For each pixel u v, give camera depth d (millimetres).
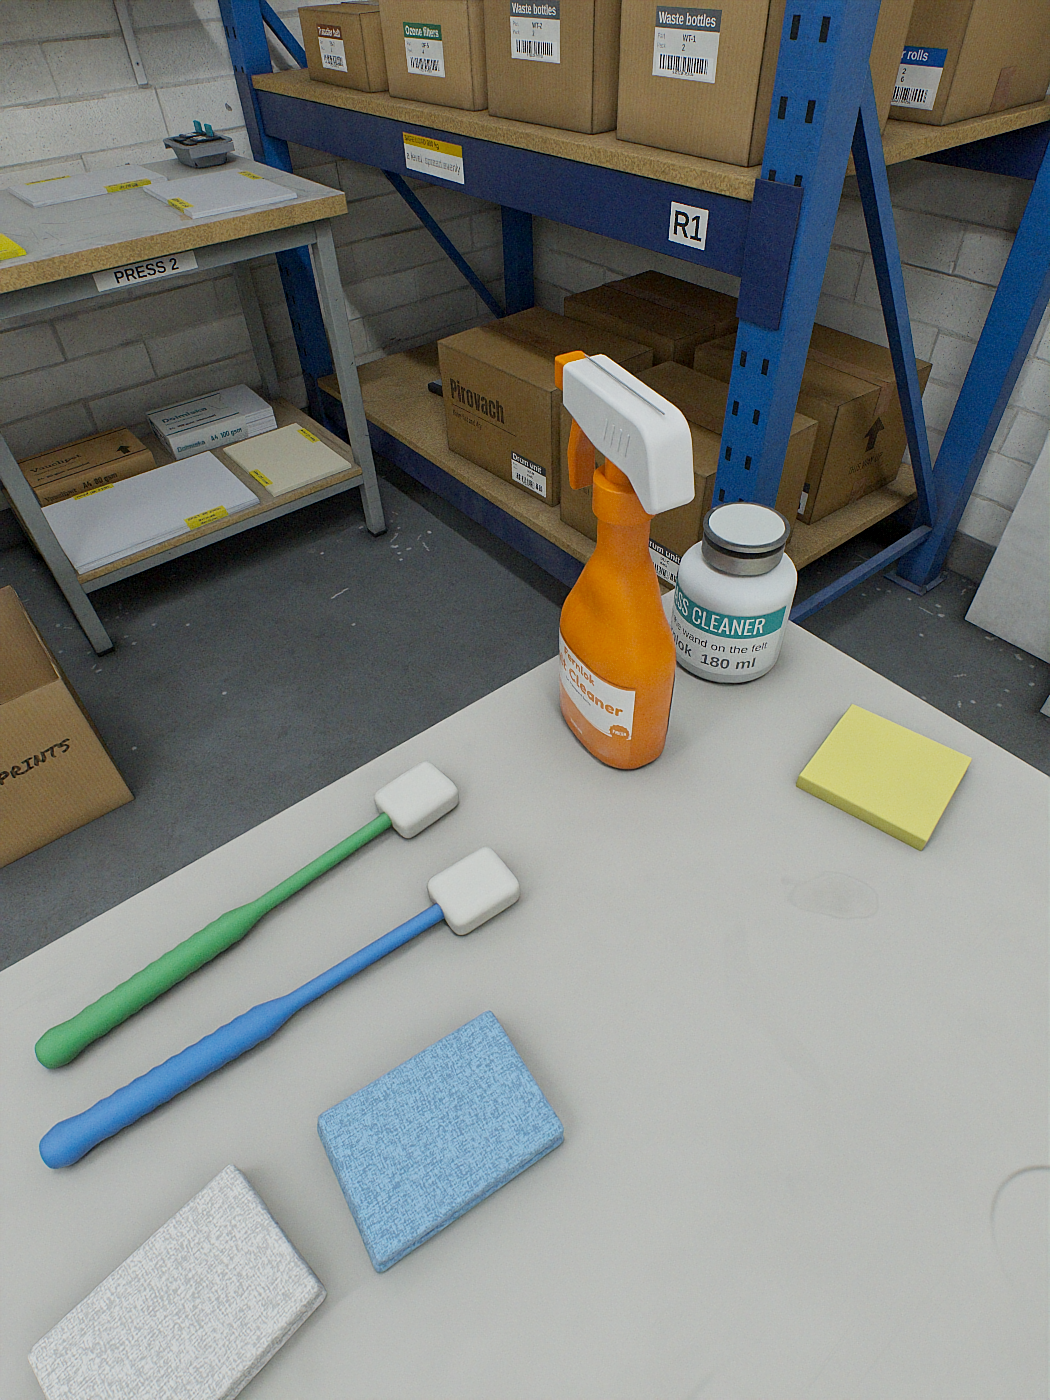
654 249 1199
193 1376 278
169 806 1596
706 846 449
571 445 413
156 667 1896
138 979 385
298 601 2060
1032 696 1735
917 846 441
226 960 409
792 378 1152
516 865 445
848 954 401
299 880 427
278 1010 374
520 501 1882
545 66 1256
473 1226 323
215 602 2069
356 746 1695
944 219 1693
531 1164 335
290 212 1626
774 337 1095
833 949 403
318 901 432
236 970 405
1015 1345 290
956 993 385
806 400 1630
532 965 402
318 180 2272
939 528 1893
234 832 1546
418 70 1490
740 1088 357
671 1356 291
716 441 1486
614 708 452
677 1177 333
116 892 1458
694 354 1820
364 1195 316
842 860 440
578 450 414
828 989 388
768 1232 318
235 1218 312
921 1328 294
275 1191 334
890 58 1106
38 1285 312
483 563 2153
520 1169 333
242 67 1894
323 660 1894
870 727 495
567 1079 362
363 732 1724
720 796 474
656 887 432
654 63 1105
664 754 499
